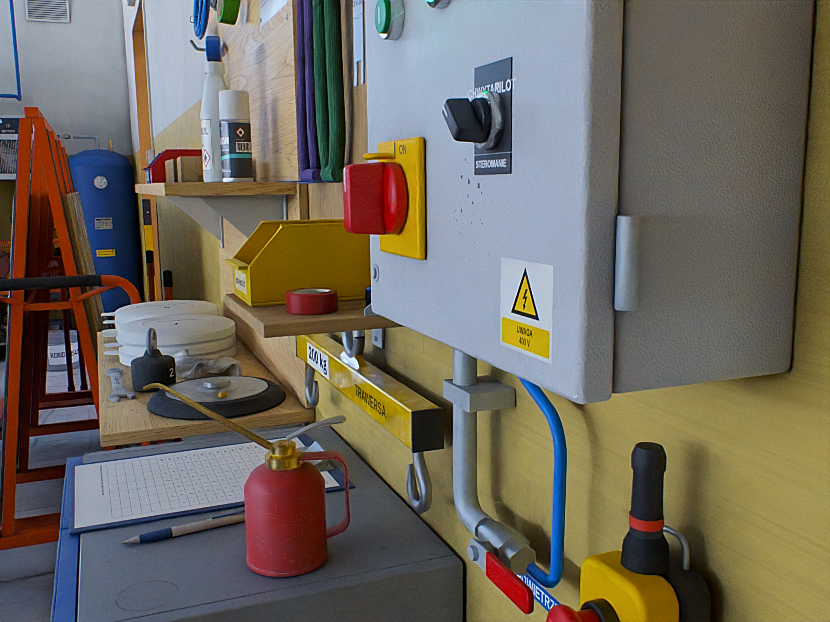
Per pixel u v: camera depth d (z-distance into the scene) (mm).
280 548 746
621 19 326
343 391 964
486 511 731
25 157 2254
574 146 334
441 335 480
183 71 2722
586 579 472
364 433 1067
